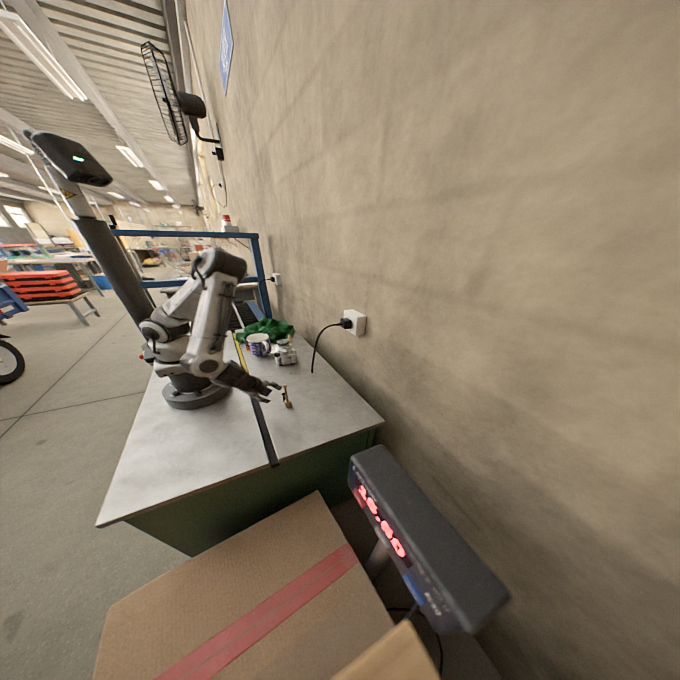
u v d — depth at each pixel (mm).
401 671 185
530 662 493
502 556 479
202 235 1295
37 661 608
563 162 247
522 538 424
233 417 601
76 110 4025
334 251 749
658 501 255
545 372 317
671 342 218
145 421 583
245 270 390
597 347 264
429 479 635
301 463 580
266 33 741
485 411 418
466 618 228
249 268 2628
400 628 206
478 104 298
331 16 478
